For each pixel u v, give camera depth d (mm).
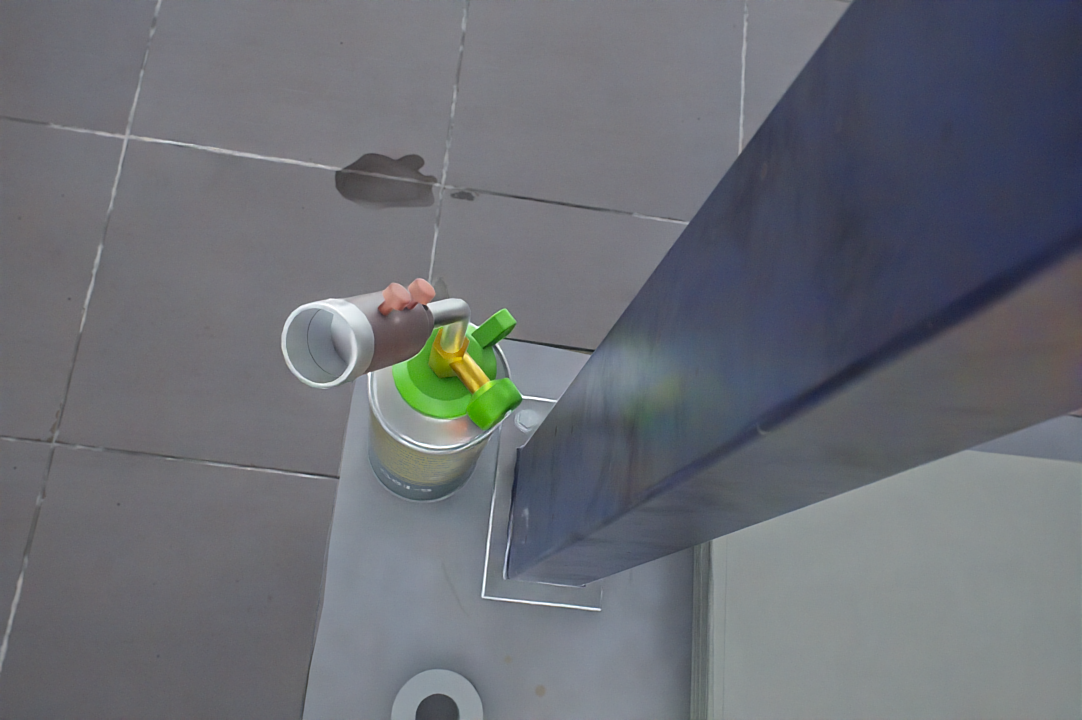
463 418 479
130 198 1389
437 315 364
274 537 1291
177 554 1268
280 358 1357
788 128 233
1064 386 174
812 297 205
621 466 355
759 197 246
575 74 1548
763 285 235
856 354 181
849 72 202
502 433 651
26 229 1355
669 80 1570
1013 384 176
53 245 1355
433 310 363
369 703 598
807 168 217
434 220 1446
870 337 176
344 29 1511
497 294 1429
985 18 153
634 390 351
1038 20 139
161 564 1262
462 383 460
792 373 210
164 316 1350
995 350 161
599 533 397
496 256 1445
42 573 1239
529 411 653
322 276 1398
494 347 505
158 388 1322
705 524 352
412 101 1494
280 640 1257
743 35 1613
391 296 314
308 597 1277
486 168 1482
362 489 632
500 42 1545
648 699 622
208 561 1271
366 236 1424
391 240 1428
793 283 216
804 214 215
